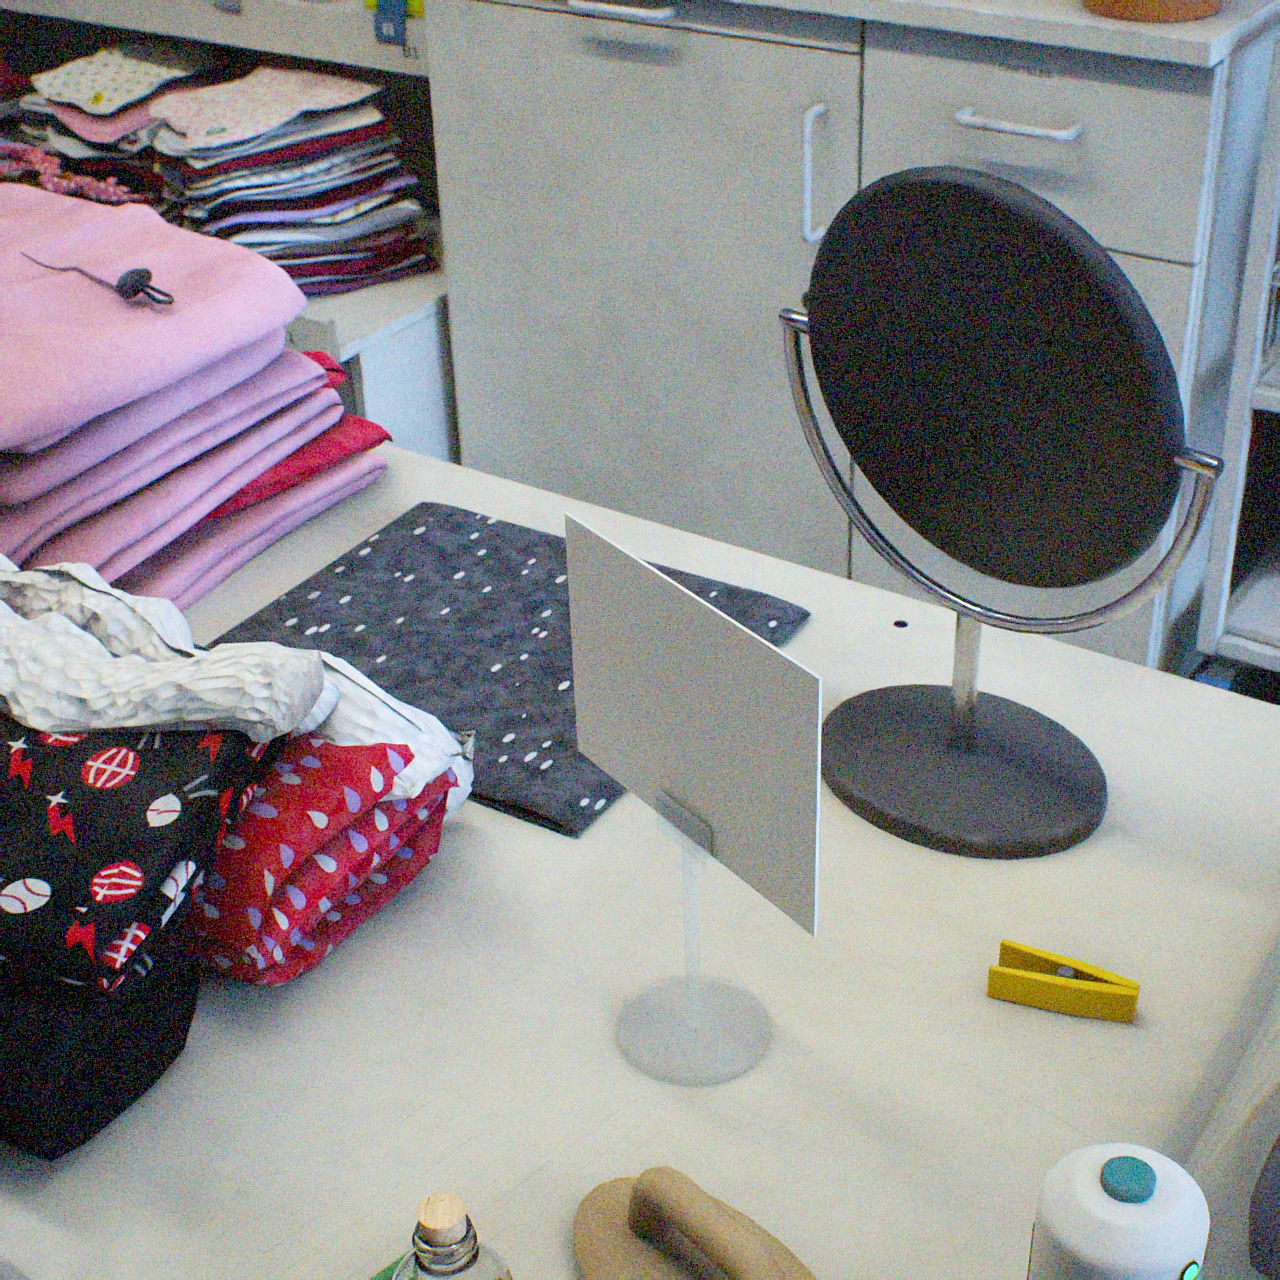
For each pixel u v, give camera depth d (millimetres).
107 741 815
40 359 1060
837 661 1060
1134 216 1993
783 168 2204
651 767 774
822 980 845
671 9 2180
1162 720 1002
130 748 810
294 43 2642
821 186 2187
